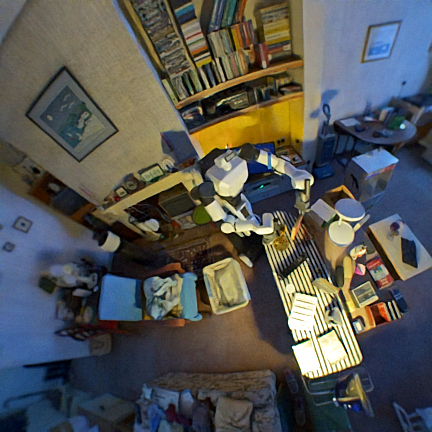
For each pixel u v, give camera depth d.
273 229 0.939
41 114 0.749
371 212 1.529
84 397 1.294
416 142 1.648
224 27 0.702
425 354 0.660
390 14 0.642
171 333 1.669
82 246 2.224
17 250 1.232
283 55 0.949
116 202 1.609
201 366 1.348
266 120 1.647
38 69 0.546
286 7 0.652
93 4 0.412
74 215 2.081
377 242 0.873
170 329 1.703
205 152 1.933
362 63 1.032
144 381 1.382
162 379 1.169
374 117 1.410
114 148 1.197
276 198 2.196
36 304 1.244
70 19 0.428
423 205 1.238
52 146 0.984
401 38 0.771
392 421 0.533
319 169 2.074
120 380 1.447
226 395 0.831
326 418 0.591
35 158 1.004
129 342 1.745
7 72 0.483
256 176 1.832
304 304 0.808
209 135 1.739
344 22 0.762
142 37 0.795
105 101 0.862
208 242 2.213
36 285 1.327
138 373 1.458
